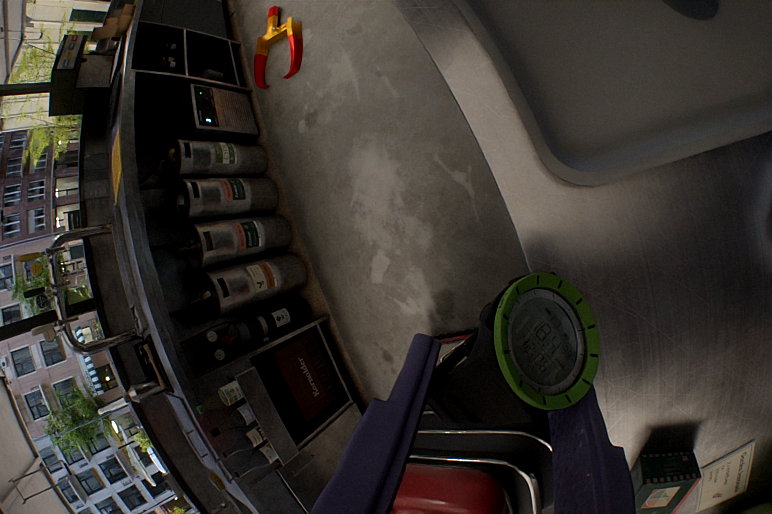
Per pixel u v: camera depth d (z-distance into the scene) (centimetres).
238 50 162.9
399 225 125.1
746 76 5.7
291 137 148.4
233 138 150.0
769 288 8.0
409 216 121.8
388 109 115.8
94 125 108.6
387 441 6.7
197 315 147.9
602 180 14.1
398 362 140.8
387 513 5.3
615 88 13.2
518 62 16.0
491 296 110.0
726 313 11.1
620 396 16.9
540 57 15.3
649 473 13.1
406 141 115.1
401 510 42.7
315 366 156.9
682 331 13.6
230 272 124.8
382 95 115.7
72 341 75.2
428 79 103.7
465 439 59.7
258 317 137.8
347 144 130.4
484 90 18.4
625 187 14.9
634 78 12.1
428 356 10.1
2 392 59.4
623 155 13.8
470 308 115.7
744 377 9.5
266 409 99.6
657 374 15.0
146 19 94.7
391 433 6.9
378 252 133.6
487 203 103.7
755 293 9.0
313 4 122.4
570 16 13.0
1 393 57.6
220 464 85.9
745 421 8.7
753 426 7.9
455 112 101.8
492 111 18.6
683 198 12.5
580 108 15.0
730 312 10.8
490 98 18.4
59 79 61.9
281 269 147.6
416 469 50.7
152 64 129.7
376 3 104.9
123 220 90.1
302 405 129.3
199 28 131.3
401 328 135.6
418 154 113.7
